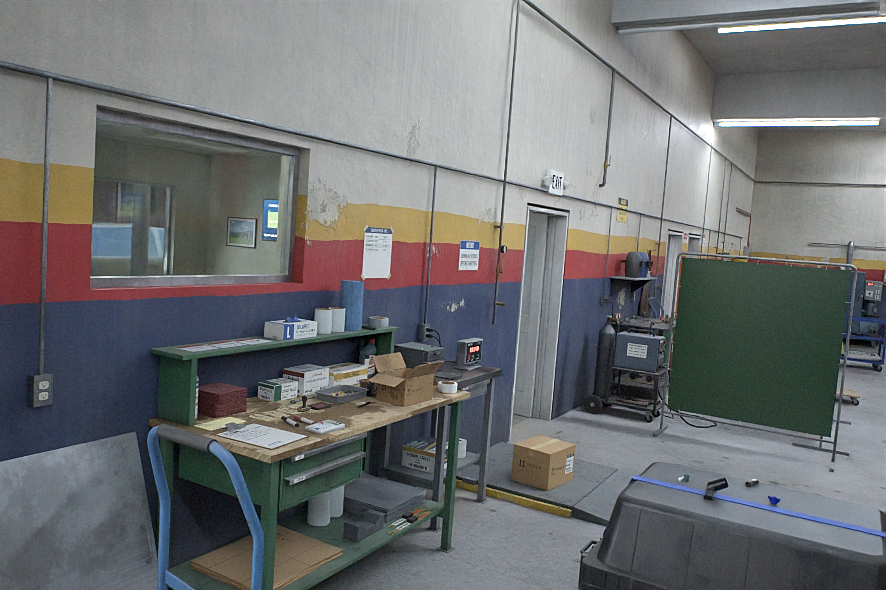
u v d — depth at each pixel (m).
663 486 2.795
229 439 2.783
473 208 5.250
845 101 11.243
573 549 4.116
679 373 6.839
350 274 4.073
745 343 6.527
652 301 10.069
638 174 8.827
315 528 3.582
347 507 3.831
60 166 2.551
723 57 11.122
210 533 3.354
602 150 7.578
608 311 8.341
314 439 2.867
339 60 3.799
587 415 7.402
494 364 5.832
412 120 4.450
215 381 3.287
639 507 2.616
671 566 2.525
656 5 7.146
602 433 6.730
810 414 6.270
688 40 10.351
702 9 6.923
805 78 11.523
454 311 5.164
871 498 5.370
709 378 6.699
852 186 16.406
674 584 2.511
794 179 17.024
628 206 8.599
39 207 2.501
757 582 2.389
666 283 11.428
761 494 2.778
